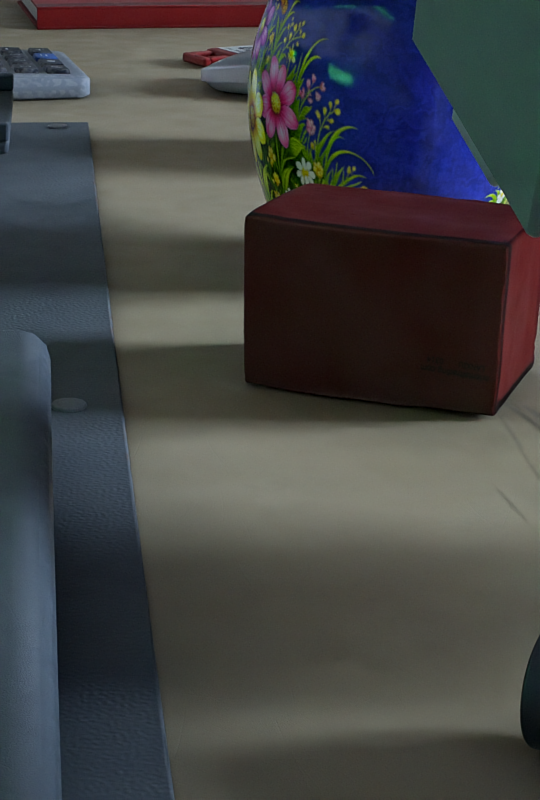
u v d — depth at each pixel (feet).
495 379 1.757
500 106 1.150
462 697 1.247
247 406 1.791
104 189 2.650
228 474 1.623
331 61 2.073
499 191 2.173
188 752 1.168
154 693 1.221
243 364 1.913
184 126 3.109
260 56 2.158
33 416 1.397
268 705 1.230
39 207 2.496
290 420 1.757
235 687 1.253
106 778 1.115
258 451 1.678
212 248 2.351
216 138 3.018
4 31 4.138
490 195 2.161
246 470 1.633
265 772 1.147
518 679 1.273
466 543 1.494
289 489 1.594
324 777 1.143
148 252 2.325
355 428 1.741
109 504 1.525
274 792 1.125
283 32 2.118
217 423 1.744
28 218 2.437
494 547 1.487
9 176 2.674
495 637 1.334
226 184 2.699
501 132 1.159
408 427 1.748
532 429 1.751
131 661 1.263
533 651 1.141
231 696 1.241
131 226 2.449
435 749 1.179
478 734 1.199
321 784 1.135
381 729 1.203
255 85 2.170
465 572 1.440
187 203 2.580
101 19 4.189
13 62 3.379
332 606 1.377
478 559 1.464
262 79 2.151
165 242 2.374
